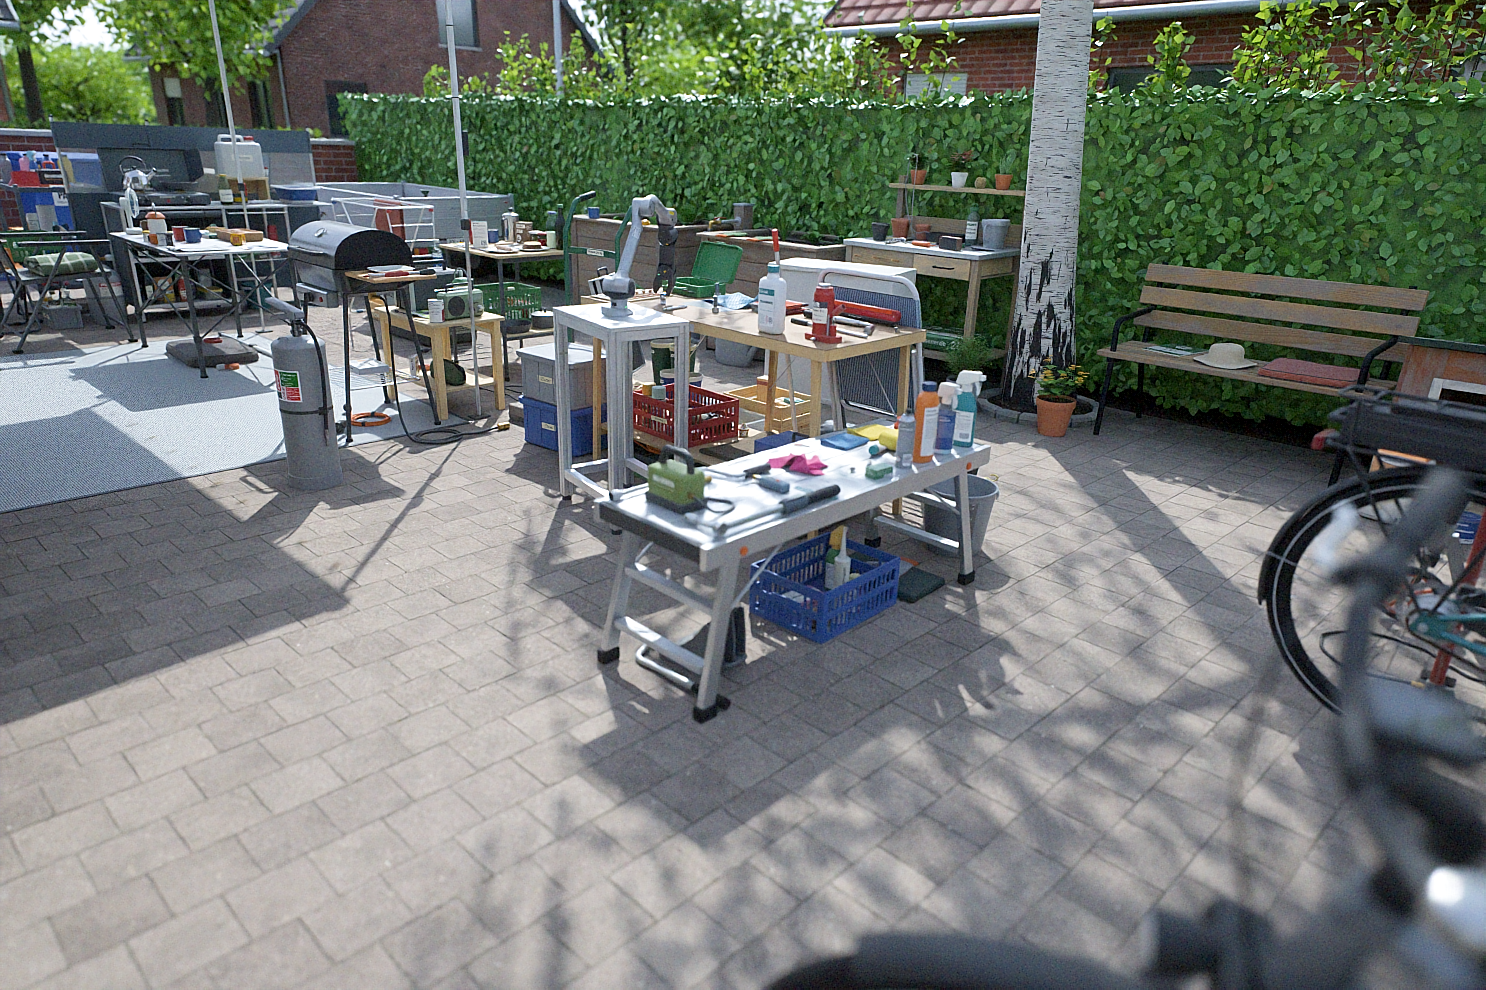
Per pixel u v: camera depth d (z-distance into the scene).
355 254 4.495
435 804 2.217
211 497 3.960
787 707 2.628
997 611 3.203
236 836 2.108
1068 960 0.942
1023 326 5.365
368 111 11.226
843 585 2.959
